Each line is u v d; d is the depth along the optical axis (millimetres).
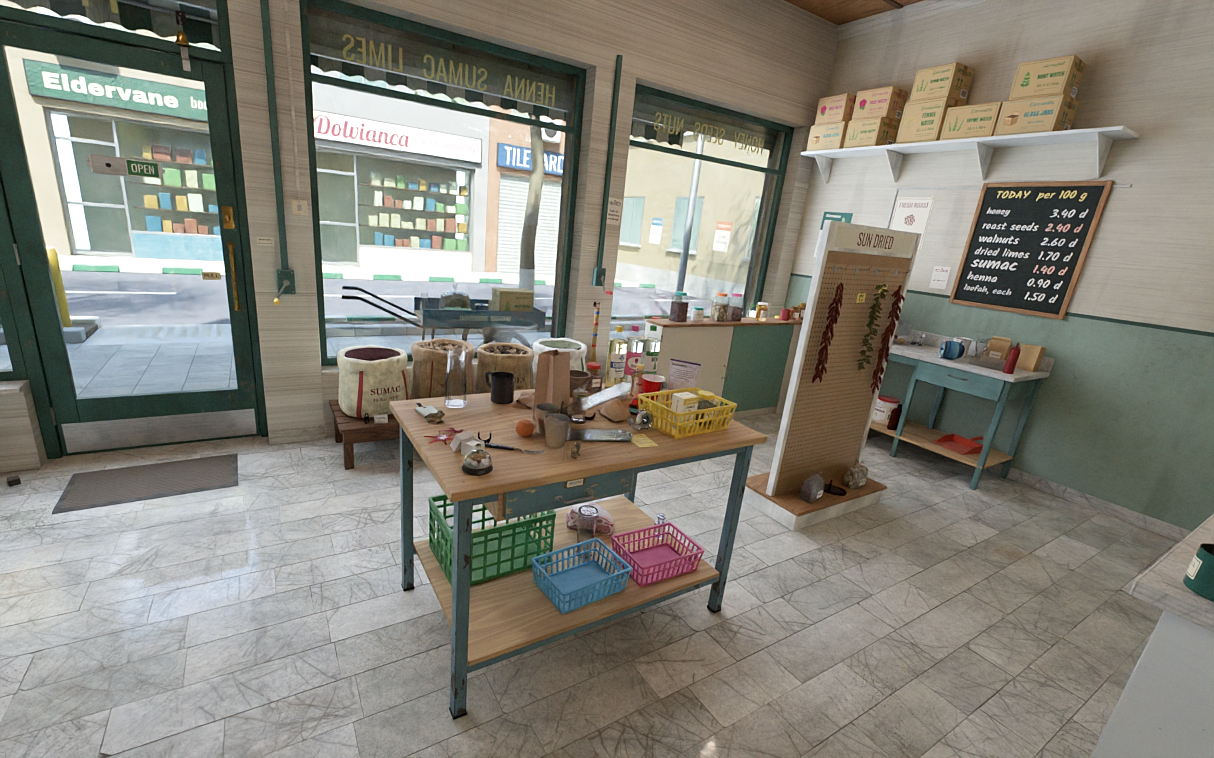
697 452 1776
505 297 4834
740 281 12642
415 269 14271
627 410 2000
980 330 3957
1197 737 1009
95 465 2858
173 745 1459
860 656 2020
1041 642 2191
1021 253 3697
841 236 2613
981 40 3809
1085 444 3496
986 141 3617
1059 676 2015
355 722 1572
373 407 3108
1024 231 3673
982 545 2908
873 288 2899
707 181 13299
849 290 2791
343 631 1905
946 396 4191
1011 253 3746
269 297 3058
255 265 2977
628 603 1894
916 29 4167
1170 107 3058
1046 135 3312
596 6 3525
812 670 1930
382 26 3241
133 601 1951
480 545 2139
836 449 3206
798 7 4385
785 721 1712
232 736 1498
